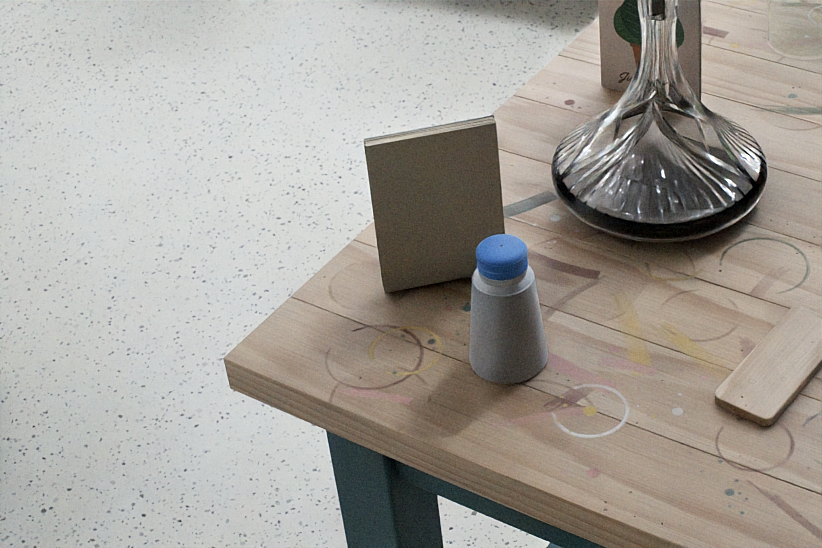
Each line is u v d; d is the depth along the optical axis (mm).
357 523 1329
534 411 1123
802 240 1257
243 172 2816
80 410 2323
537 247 1283
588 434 1098
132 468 2209
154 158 2888
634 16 1410
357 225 2645
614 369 1151
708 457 1066
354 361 1188
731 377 1117
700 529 1012
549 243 1286
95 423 2296
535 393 1139
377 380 1168
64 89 3149
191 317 2484
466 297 1239
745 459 1060
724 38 1538
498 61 3053
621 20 1421
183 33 3291
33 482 2202
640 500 1040
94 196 2804
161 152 2903
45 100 3120
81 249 2670
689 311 1197
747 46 1522
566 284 1240
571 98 1469
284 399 1187
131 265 2616
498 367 1141
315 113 2959
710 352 1155
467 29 3174
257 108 2997
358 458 1267
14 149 2974
